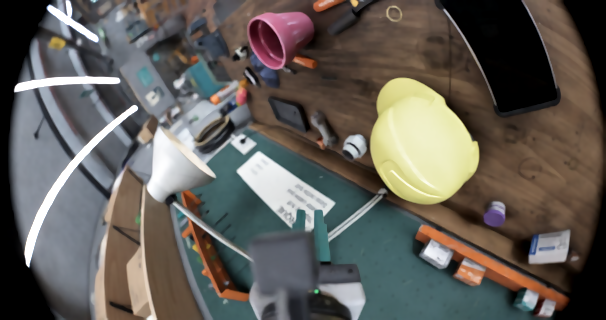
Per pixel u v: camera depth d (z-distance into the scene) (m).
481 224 0.375
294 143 0.965
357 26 0.316
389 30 0.275
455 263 0.350
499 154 0.241
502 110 0.175
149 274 0.415
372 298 0.387
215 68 1.494
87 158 1.874
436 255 0.345
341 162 0.765
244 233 0.681
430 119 0.265
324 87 0.544
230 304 0.476
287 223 0.655
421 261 0.404
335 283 0.114
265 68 0.640
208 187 0.977
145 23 4.957
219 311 0.459
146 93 4.263
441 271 0.357
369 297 0.392
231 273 0.567
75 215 1.092
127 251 0.674
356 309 0.098
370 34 0.311
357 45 0.354
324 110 0.632
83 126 2.201
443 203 0.475
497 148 0.240
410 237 0.467
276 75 0.666
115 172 3.006
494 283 0.239
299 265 0.057
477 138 0.273
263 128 1.111
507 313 0.141
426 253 0.358
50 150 0.805
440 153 0.247
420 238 0.432
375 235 0.516
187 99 3.918
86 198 1.566
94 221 1.522
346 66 0.423
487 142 0.256
